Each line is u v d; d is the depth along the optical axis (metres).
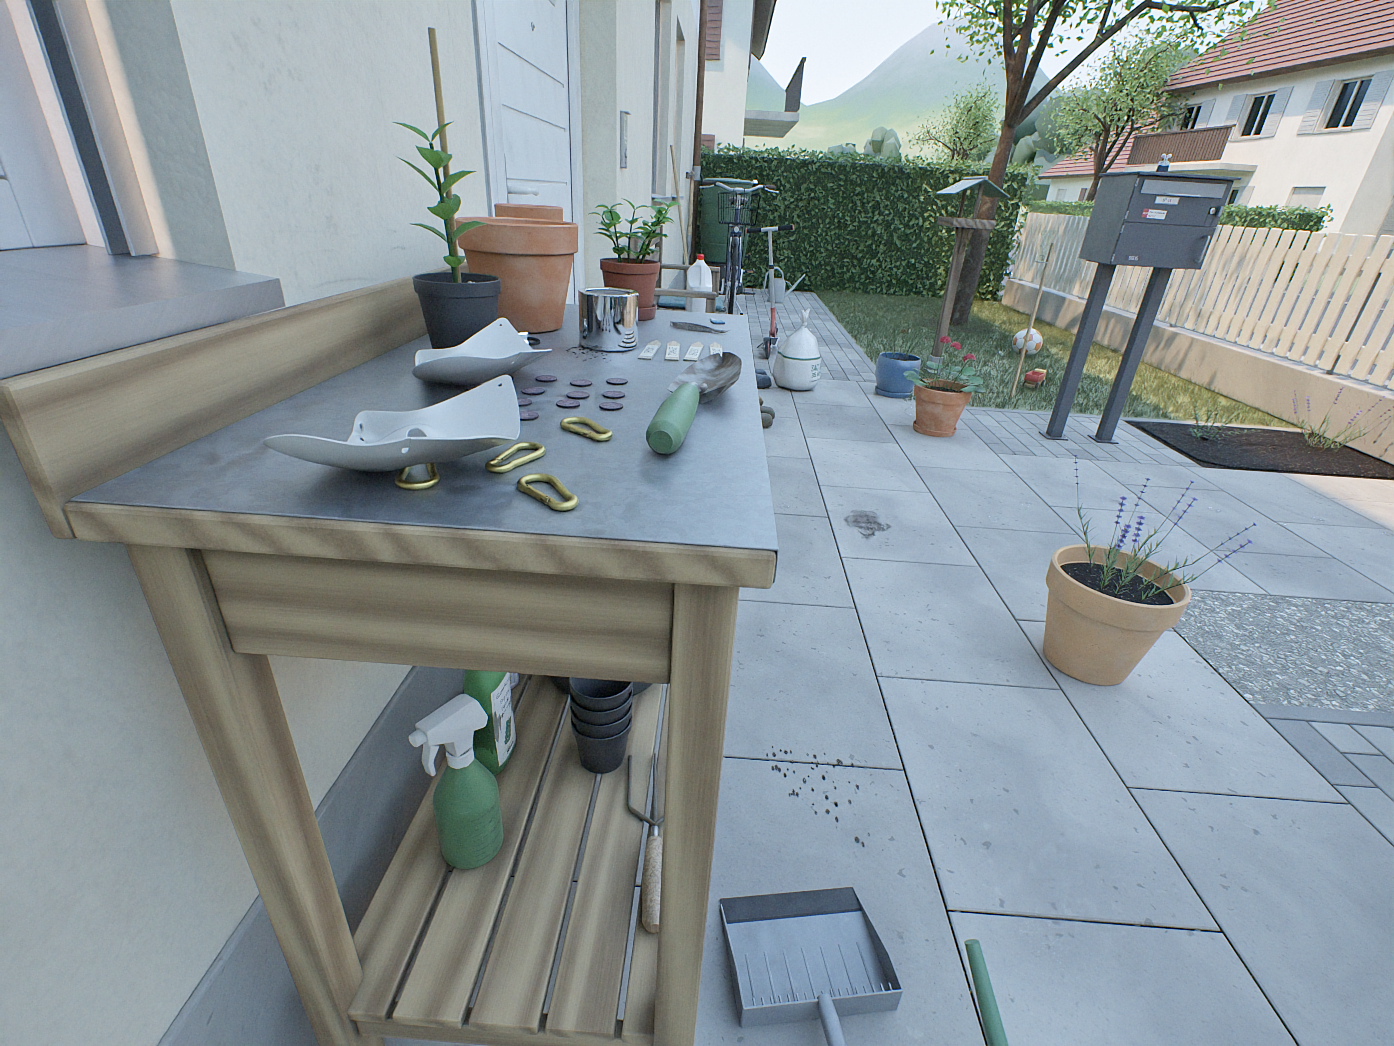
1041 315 7.163
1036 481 2.880
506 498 0.459
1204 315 4.789
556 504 0.443
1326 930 1.108
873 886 1.133
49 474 0.414
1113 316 5.842
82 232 0.628
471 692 0.946
